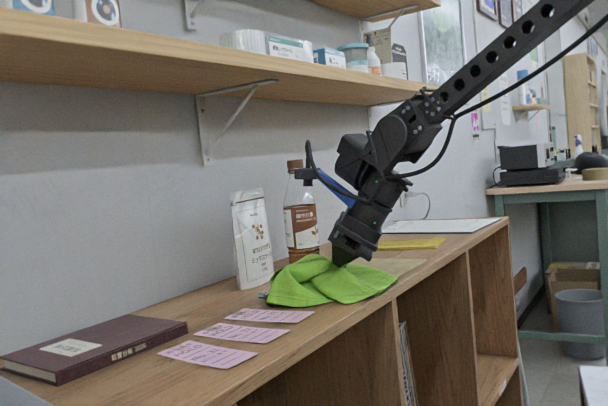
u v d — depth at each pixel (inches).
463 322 47.85
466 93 28.64
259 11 48.33
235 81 36.47
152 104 37.58
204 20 42.34
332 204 57.42
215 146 42.71
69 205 31.96
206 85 36.89
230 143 44.22
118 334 27.73
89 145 33.27
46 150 30.93
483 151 107.56
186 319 31.69
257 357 24.16
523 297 131.18
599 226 97.40
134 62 27.27
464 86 28.67
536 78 159.09
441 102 29.76
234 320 30.44
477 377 48.11
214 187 42.39
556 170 99.99
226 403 20.91
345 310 30.15
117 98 35.17
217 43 43.48
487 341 62.76
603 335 104.26
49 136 31.12
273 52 38.28
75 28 22.51
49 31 21.53
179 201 39.25
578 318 103.89
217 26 43.57
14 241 29.16
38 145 30.54
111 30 24.00
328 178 34.01
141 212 36.35
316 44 56.23
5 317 28.58
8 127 29.18
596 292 108.95
